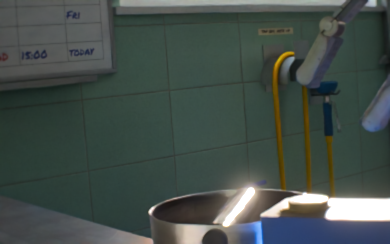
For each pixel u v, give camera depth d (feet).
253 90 7.549
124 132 6.522
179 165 6.939
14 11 5.735
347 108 8.566
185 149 6.982
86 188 6.276
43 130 5.992
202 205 1.684
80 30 6.145
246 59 7.475
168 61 6.824
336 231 1.058
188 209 1.667
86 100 6.257
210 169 7.193
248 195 1.621
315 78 1.388
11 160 5.805
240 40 7.414
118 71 6.464
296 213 1.109
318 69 1.376
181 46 6.920
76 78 5.838
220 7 7.121
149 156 6.708
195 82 7.042
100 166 6.365
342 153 8.525
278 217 1.100
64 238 2.489
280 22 7.790
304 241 1.084
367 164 8.852
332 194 8.126
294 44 7.309
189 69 6.990
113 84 6.433
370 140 8.879
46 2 5.923
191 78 7.009
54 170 6.067
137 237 2.440
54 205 6.072
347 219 1.048
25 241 2.471
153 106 6.724
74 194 6.198
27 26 5.817
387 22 8.878
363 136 8.783
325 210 1.115
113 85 6.434
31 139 5.920
